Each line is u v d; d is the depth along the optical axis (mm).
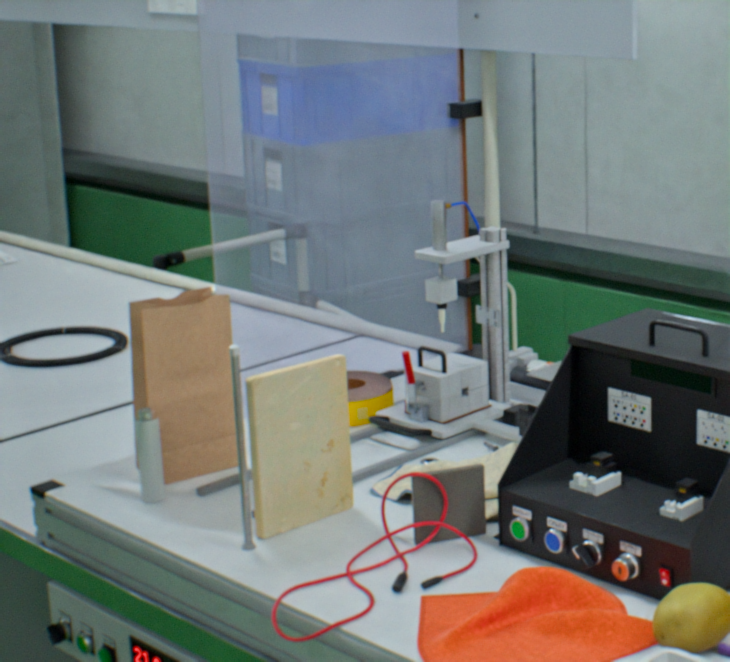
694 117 4574
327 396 1862
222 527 1860
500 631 1581
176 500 1947
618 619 1570
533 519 1757
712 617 1506
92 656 1974
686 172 4631
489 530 1846
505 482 1792
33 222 6775
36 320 3128
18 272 3558
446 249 2196
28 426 2470
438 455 2105
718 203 4573
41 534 1997
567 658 1522
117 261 3540
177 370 1991
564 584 1629
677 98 4602
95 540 1903
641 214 4777
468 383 2196
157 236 6370
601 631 1559
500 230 2245
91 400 2603
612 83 4758
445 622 1602
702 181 4597
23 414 2530
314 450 1860
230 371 2041
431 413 2174
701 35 4502
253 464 1805
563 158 4949
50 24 6553
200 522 1875
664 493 1765
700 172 4596
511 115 5066
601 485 1770
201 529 1854
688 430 1775
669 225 4711
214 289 3286
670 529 1661
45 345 2943
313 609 1637
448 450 2124
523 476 1816
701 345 1807
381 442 2159
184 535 1835
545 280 4935
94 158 6627
